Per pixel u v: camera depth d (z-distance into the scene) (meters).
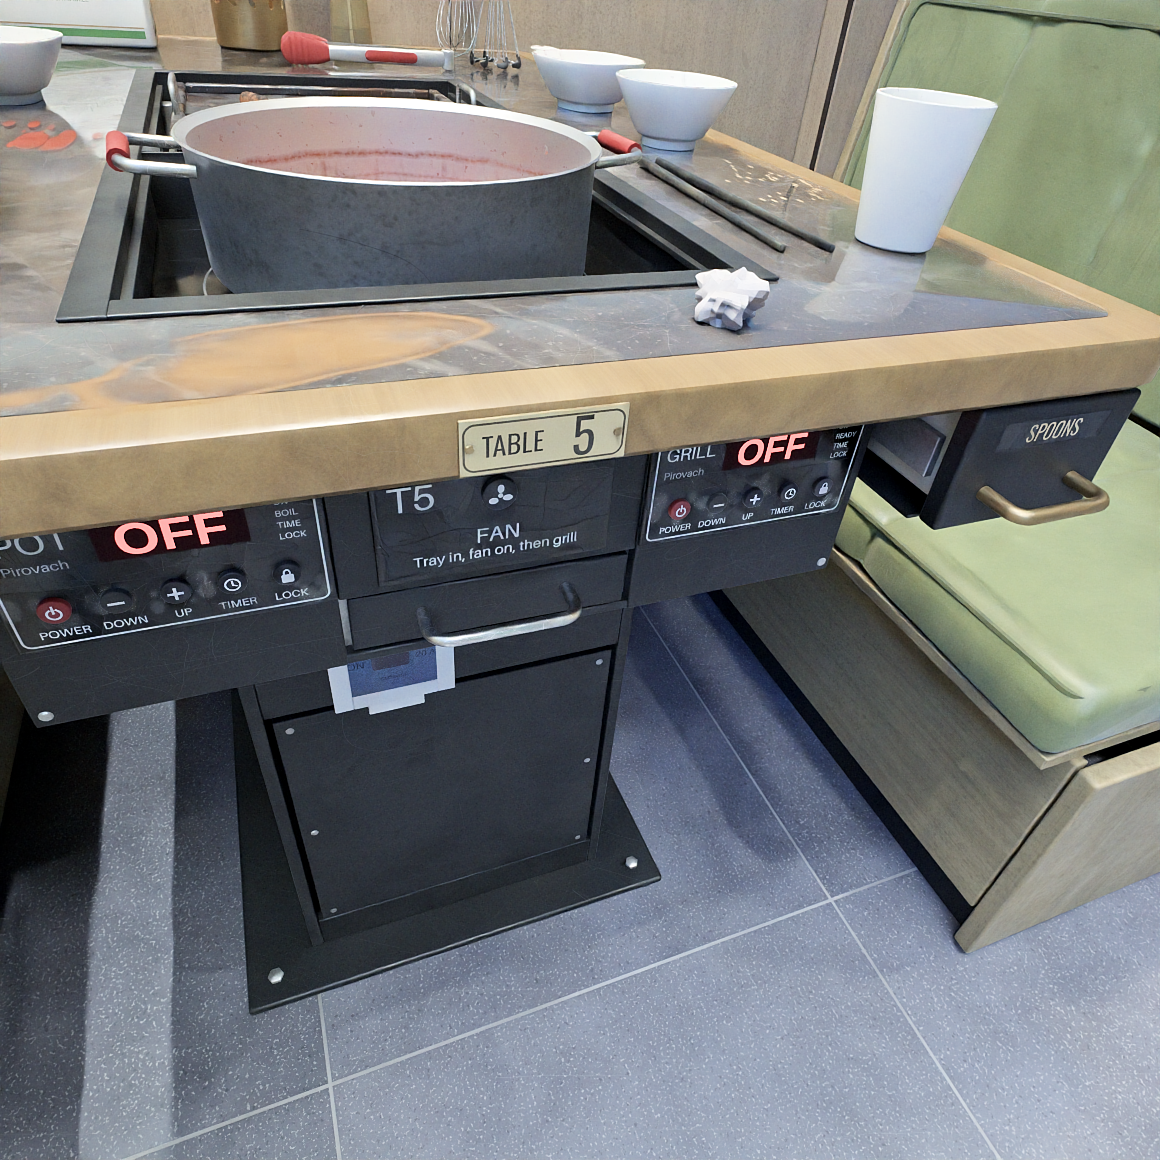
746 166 0.719
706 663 1.279
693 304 0.422
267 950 0.863
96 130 0.640
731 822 1.047
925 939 0.939
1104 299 0.483
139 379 0.309
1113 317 0.457
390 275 0.440
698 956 0.903
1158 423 1.102
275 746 0.713
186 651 0.415
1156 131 1.073
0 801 0.893
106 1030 0.799
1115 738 0.743
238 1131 0.741
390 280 0.442
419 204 0.420
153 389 0.303
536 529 0.447
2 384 0.298
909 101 0.475
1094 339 0.426
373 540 0.412
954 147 0.484
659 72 0.779
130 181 0.521
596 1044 0.822
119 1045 0.789
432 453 0.316
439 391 0.319
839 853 1.022
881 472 0.535
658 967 0.890
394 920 0.897
